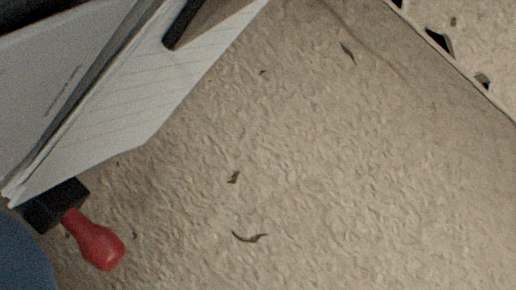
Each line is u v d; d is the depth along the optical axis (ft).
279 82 3.560
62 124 2.286
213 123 3.634
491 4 2.989
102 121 2.463
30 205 2.855
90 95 2.264
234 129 3.625
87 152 2.564
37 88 2.007
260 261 3.715
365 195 3.594
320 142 3.581
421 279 3.625
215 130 3.638
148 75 2.483
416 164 3.540
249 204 3.675
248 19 2.862
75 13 1.890
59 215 2.866
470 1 2.998
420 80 3.475
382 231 3.612
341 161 3.583
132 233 3.779
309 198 3.632
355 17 3.466
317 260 3.676
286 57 3.537
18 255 0.305
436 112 3.489
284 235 3.678
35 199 2.844
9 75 1.836
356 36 3.480
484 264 3.574
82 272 3.850
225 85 3.596
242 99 3.596
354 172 3.584
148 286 3.814
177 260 3.771
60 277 3.871
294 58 3.533
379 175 3.570
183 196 3.713
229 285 3.756
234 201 3.683
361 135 3.551
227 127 3.628
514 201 3.508
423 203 3.565
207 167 3.673
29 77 1.926
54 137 2.282
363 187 3.590
